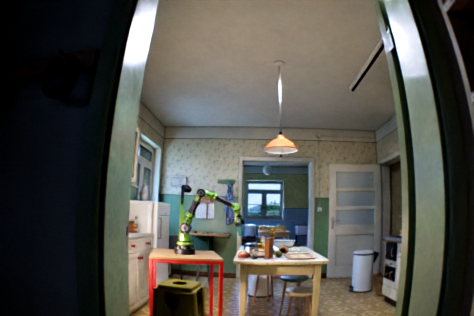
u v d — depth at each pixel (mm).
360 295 3566
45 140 811
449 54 781
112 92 818
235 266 5107
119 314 791
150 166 5272
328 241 4979
